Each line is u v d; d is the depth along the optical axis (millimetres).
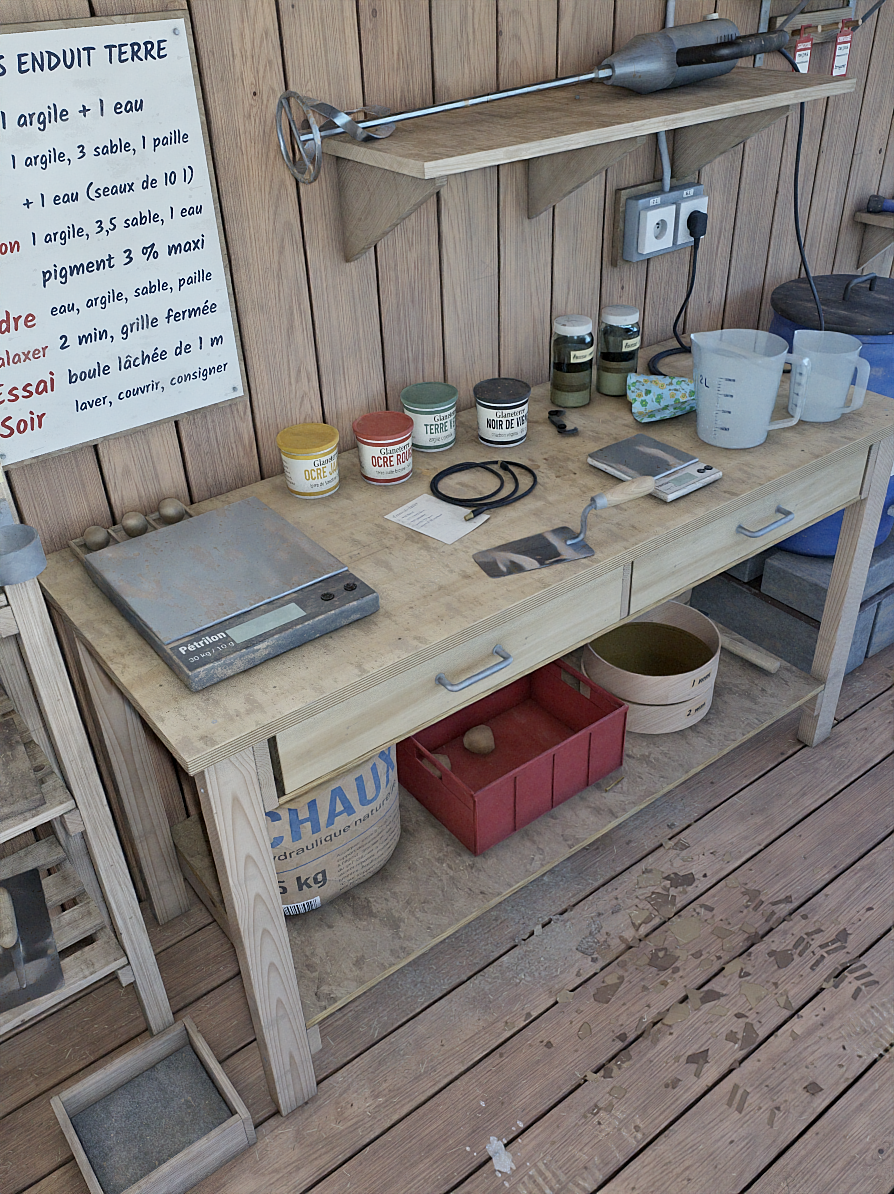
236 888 1437
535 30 1824
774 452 1884
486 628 1489
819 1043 1842
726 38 1820
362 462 1821
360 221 1704
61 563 1642
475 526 1694
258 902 1478
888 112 2546
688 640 2374
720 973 1967
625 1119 1739
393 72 1693
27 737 1612
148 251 1550
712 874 2165
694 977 1961
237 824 1383
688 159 2127
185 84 1479
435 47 1720
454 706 1564
